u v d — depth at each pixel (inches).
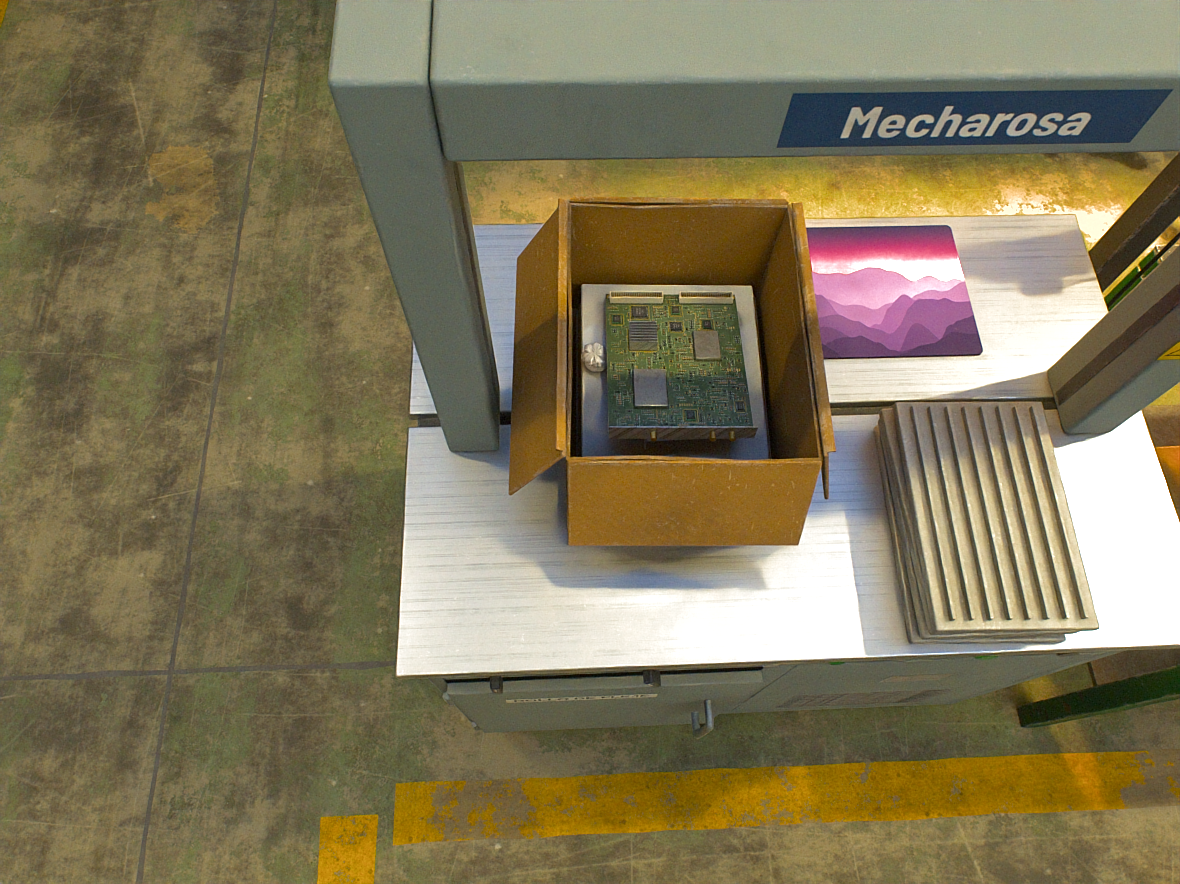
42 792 59.82
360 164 21.69
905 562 36.70
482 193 82.49
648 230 36.36
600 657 35.15
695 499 31.44
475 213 81.49
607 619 35.81
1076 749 62.93
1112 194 84.62
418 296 27.17
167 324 75.55
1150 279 33.74
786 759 62.08
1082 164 86.11
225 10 91.64
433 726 62.34
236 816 59.53
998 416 36.86
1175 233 82.85
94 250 78.55
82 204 80.64
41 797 59.68
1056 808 61.21
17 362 73.59
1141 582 37.12
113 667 63.41
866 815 60.67
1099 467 39.32
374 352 74.98
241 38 90.02
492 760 61.50
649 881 58.59
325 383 73.59
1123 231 44.25
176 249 78.84
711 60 19.82
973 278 43.46
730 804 60.72
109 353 74.20
